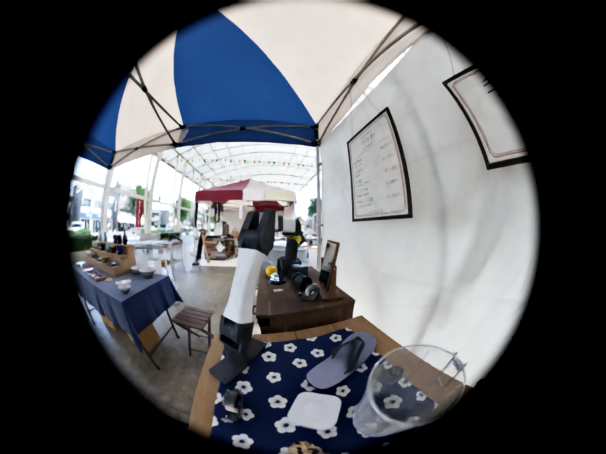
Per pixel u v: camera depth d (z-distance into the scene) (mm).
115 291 248
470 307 161
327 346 342
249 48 408
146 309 420
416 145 359
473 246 212
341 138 865
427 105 241
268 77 724
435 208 341
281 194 3992
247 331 266
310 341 371
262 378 204
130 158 667
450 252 292
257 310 471
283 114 1126
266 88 823
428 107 241
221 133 1038
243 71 603
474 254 198
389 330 461
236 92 782
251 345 320
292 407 113
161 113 604
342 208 960
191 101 684
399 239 498
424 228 390
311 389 178
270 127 1157
